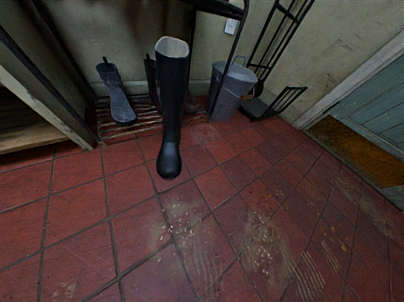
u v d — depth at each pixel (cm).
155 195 36.9
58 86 32.0
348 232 43.4
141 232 30.1
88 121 49.1
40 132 31.6
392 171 57.6
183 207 36.5
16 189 28.9
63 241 25.4
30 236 24.4
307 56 71.7
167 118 34.7
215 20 53.7
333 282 31.8
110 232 28.6
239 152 58.2
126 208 32.7
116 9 36.3
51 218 27.3
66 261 23.6
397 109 51.0
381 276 35.4
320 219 44.5
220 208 38.9
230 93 53.0
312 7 61.7
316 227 42.0
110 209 31.6
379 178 62.4
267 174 53.2
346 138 69.5
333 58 62.6
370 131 60.5
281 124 90.4
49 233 25.6
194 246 30.7
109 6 35.1
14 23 22.3
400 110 50.4
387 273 36.4
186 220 34.2
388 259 39.9
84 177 35.0
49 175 33.0
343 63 60.1
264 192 46.7
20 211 26.5
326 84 69.0
